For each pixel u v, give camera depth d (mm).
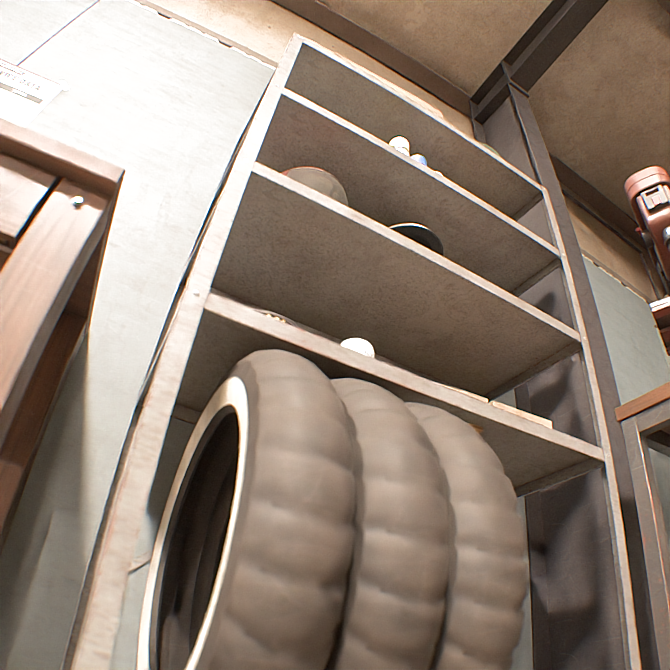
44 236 641
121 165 1388
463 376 1596
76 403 1011
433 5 2799
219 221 863
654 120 3243
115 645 817
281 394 583
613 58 2953
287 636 426
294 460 509
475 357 1504
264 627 423
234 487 934
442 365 1554
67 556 853
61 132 1325
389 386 974
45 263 624
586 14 2384
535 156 2260
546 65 2642
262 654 418
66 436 966
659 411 1126
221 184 1426
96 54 1561
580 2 2338
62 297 654
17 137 653
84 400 1025
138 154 1444
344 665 473
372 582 503
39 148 666
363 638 479
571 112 3303
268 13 2582
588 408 1570
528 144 2322
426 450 639
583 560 1354
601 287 2773
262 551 451
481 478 649
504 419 1006
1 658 706
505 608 548
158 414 641
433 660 535
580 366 1668
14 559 797
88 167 699
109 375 1084
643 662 1031
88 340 1094
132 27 1741
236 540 475
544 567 1465
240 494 512
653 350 2787
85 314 1007
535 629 1324
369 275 1250
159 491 1019
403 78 3052
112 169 722
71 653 764
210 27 2224
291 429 538
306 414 560
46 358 931
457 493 637
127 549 536
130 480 579
